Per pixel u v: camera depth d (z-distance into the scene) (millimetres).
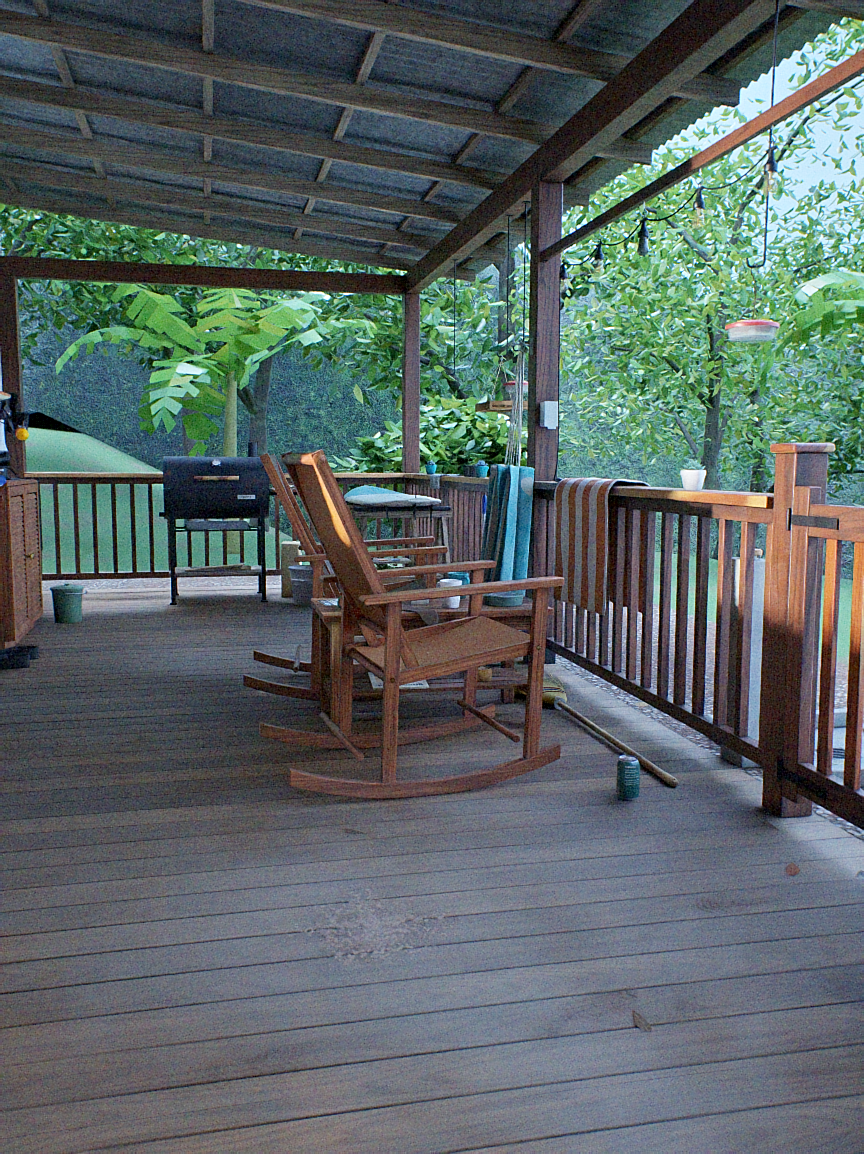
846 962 2027
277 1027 1785
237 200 6827
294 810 2876
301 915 2217
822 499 2751
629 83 3718
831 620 2579
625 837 2680
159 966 1997
